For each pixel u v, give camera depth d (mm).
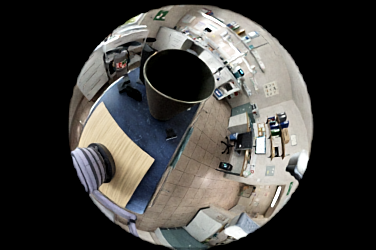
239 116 1911
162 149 355
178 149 464
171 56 167
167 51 131
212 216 698
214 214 783
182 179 1092
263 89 1262
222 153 1758
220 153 1771
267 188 1472
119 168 189
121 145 226
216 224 403
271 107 1394
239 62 1041
